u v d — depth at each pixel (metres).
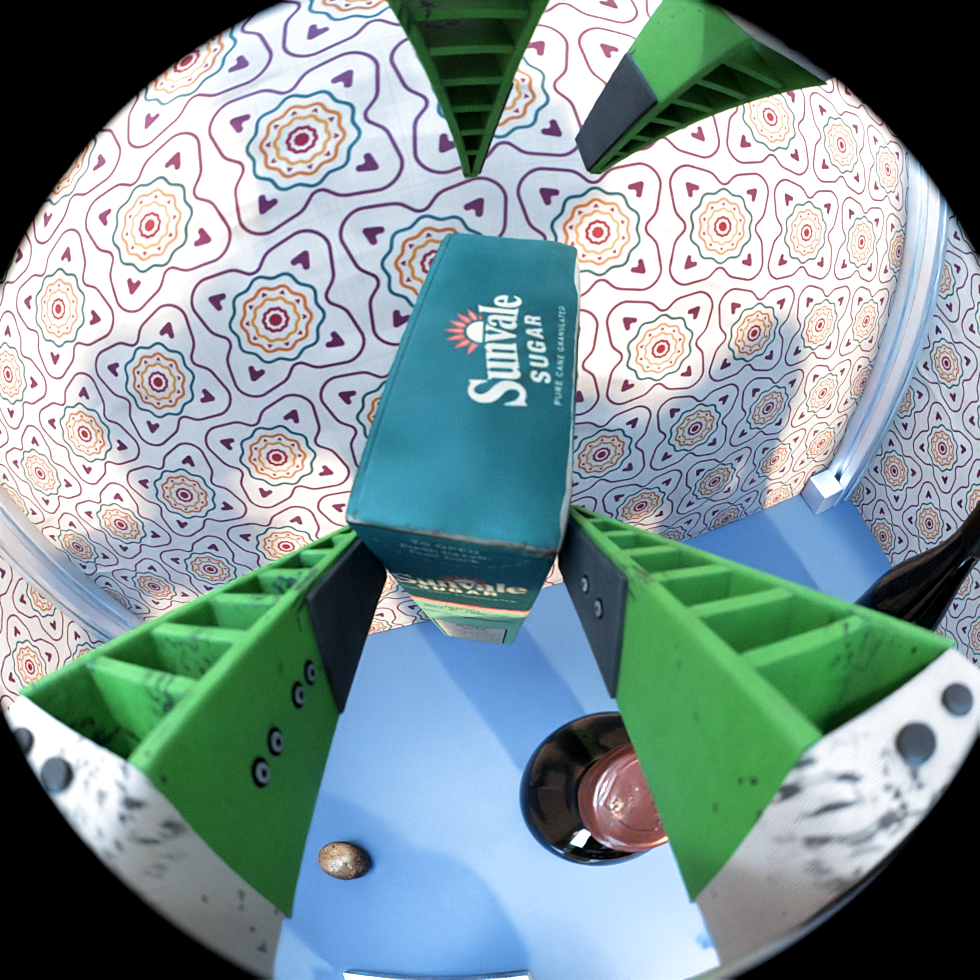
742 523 0.444
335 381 0.213
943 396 0.226
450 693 0.386
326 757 0.050
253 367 0.191
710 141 0.141
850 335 0.262
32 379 0.125
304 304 0.176
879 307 0.240
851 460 0.376
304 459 0.246
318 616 0.056
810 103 0.103
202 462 0.223
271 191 0.129
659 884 0.230
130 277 0.126
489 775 0.329
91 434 0.175
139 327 0.148
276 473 0.248
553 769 0.149
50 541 0.215
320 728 0.051
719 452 0.341
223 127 0.094
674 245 0.191
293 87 0.092
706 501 0.397
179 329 0.159
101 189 0.080
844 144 0.122
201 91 0.072
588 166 0.101
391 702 0.386
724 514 0.429
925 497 0.284
